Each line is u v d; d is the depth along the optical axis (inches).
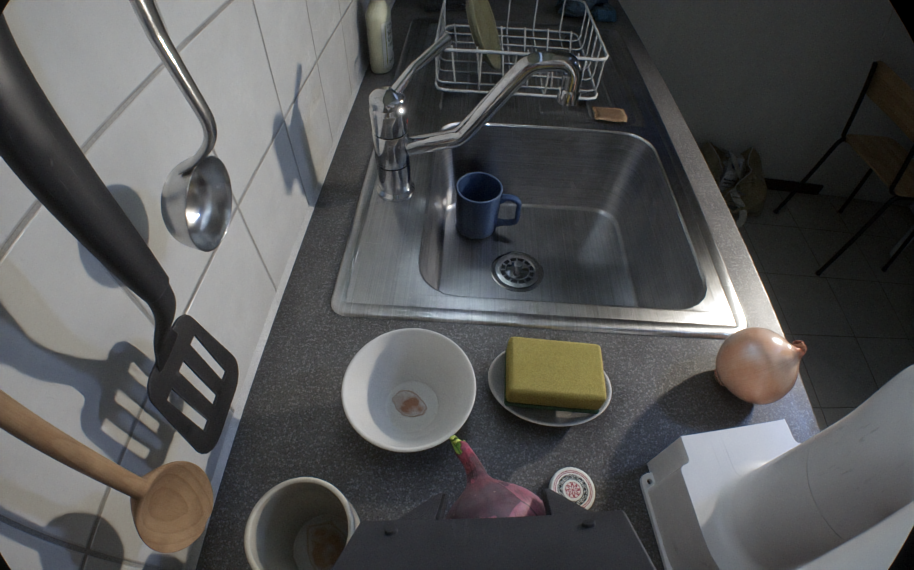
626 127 29.86
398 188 24.22
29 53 7.08
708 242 23.24
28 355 7.83
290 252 22.00
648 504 15.14
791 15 57.87
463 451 12.08
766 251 72.46
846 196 82.55
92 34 8.68
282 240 20.91
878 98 55.27
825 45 60.32
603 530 7.40
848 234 75.93
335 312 20.20
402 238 23.01
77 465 6.50
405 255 22.29
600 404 15.82
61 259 8.62
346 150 27.71
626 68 35.39
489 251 31.46
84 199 6.19
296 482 12.29
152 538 8.79
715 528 12.15
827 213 79.30
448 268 30.42
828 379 57.55
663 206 26.60
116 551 10.24
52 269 8.39
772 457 13.41
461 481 15.83
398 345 17.08
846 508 8.13
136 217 10.97
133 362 11.13
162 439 12.44
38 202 7.90
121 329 10.64
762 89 67.70
